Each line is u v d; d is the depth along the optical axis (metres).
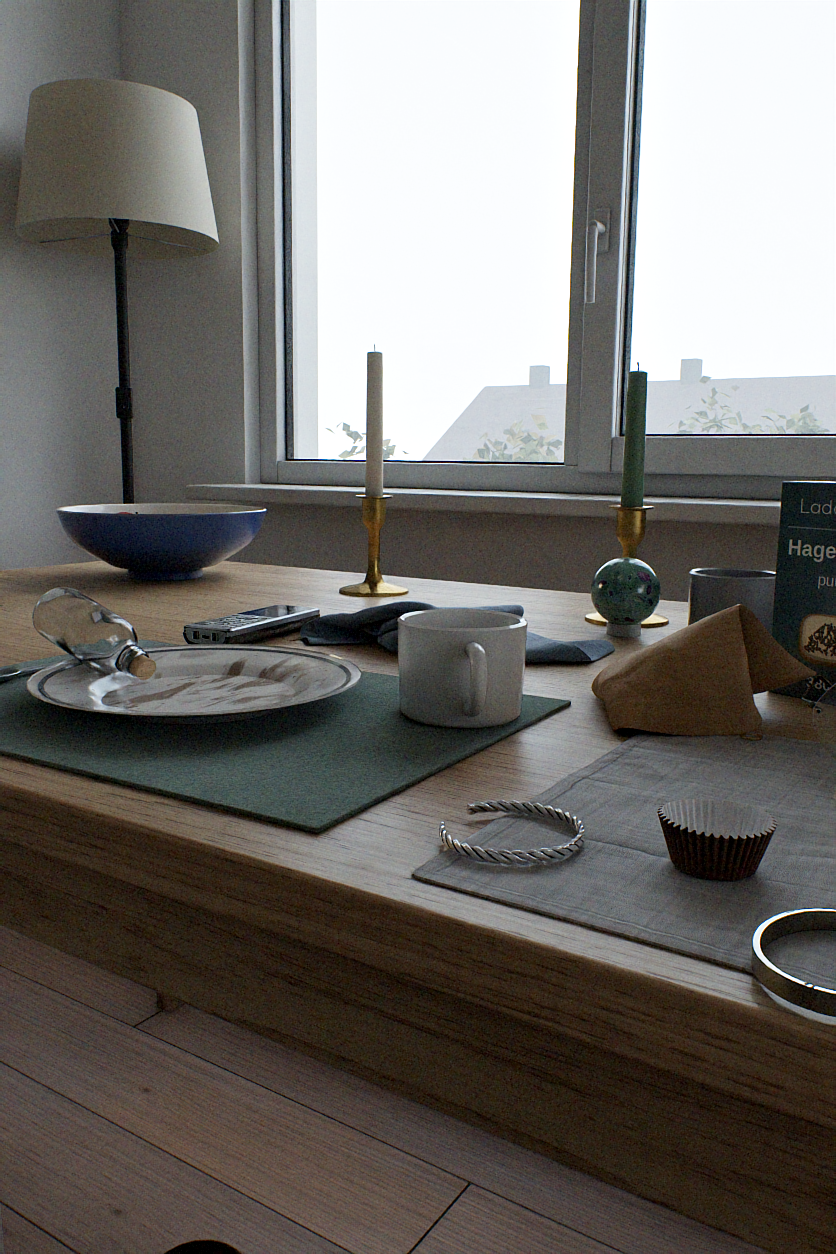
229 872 0.418
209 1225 1.213
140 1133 1.376
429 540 1.939
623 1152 0.378
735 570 0.928
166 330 2.250
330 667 0.696
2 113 2.002
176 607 1.082
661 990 0.317
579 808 0.470
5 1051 1.561
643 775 0.521
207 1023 1.644
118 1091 1.466
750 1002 0.306
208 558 1.288
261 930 0.469
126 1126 1.390
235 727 0.597
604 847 0.423
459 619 0.658
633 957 0.333
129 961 0.526
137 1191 1.268
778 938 0.344
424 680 0.596
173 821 0.451
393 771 0.517
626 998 0.324
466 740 0.575
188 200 1.863
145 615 1.026
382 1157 1.335
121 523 1.211
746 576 0.925
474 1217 1.231
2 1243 0.841
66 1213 1.230
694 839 0.386
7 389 2.071
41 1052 1.560
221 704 0.635
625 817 0.459
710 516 1.486
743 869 0.387
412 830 0.444
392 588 1.202
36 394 2.129
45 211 1.795
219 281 2.146
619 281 1.699
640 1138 0.373
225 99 2.073
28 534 2.146
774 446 1.589
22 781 0.504
